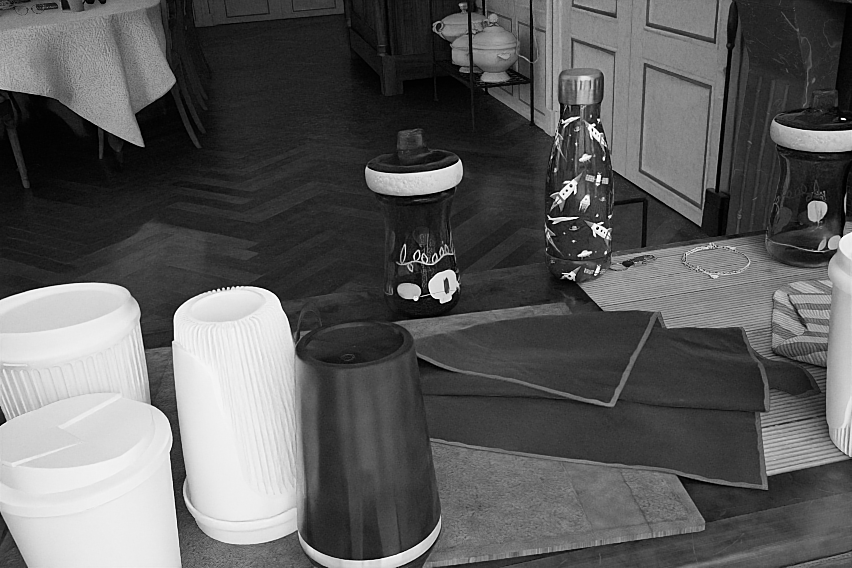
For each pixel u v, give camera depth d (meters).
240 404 0.463
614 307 0.750
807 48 1.700
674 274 0.806
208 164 4.060
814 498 0.505
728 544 0.475
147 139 4.597
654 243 2.830
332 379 0.400
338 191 3.553
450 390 0.620
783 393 0.608
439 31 4.734
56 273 2.903
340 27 8.402
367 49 5.725
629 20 3.224
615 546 0.479
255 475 0.479
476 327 0.690
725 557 0.467
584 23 3.645
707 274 0.799
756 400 0.582
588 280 0.805
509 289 0.799
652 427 0.573
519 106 4.641
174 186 3.761
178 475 0.557
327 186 3.626
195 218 3.345
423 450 0.432
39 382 0.462
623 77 3.348
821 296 0.731
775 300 0.737
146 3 3.982
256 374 0.459
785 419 0.579
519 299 0.778
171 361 0.700
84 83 3.613
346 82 5.750
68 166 4.181
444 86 5.428
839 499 0.503
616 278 0.805
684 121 2.934
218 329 0.449
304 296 2.609
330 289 2.645
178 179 3.858
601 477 0.529
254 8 9.216
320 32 8.151
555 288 0.795
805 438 0.558
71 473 0.383
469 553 0.474
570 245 0.774
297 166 3.937
